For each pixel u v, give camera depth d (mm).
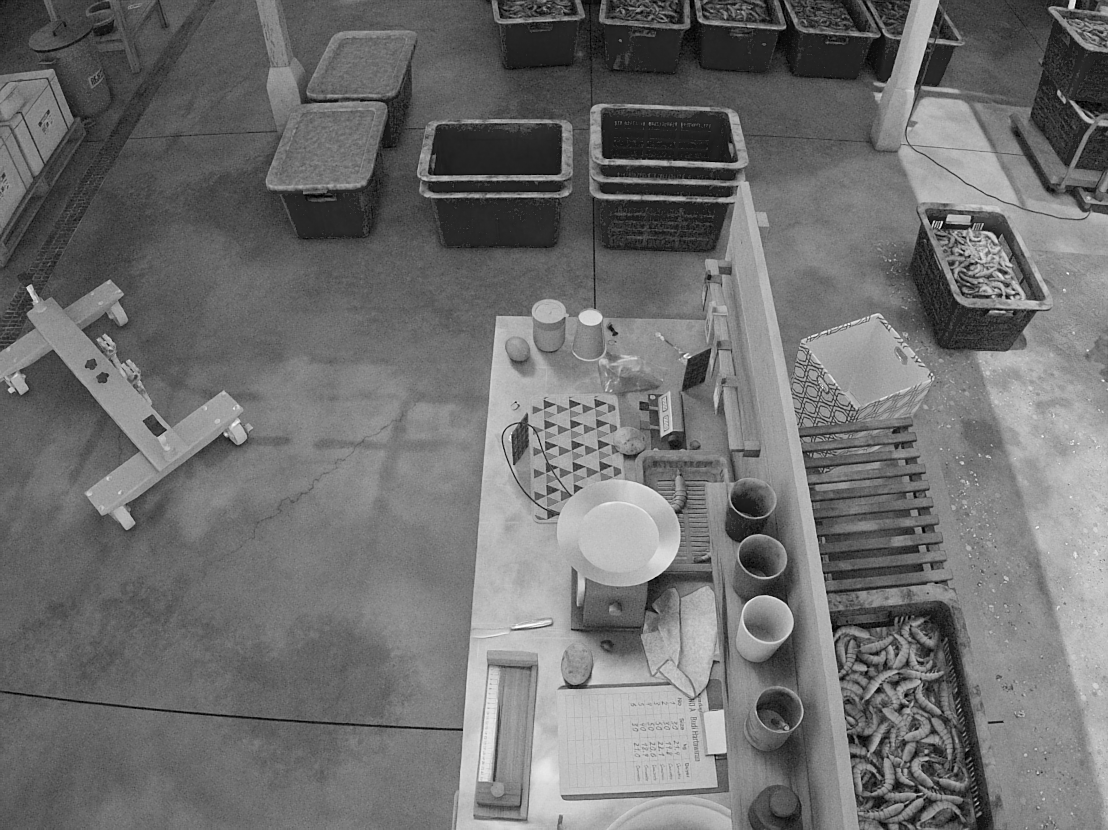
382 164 3949
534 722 1651
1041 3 5463
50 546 2786
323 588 2720
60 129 4075
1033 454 3056
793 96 4489
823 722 1237
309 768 2367
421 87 4499
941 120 4406
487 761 1586
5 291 3565
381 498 2930
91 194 4003
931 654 1844
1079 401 3215
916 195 3984
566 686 1692
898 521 2331
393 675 2548
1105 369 3322
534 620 1772
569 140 3510
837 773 1156
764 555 1483
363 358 3314
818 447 2527
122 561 2761
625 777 1579
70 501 2900
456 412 3157
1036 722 2435
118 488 2759
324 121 3721
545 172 3781
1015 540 2832
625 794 1561
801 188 3988
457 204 3485
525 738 1615
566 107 4376
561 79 4547
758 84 4554
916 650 1881
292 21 5009
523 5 4469
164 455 2757
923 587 1872
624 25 4323
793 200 3930
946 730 1723
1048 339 3419
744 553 1477
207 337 3382
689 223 3552
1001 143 4299
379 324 3424
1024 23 5231
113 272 3625
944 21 4536
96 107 4391
